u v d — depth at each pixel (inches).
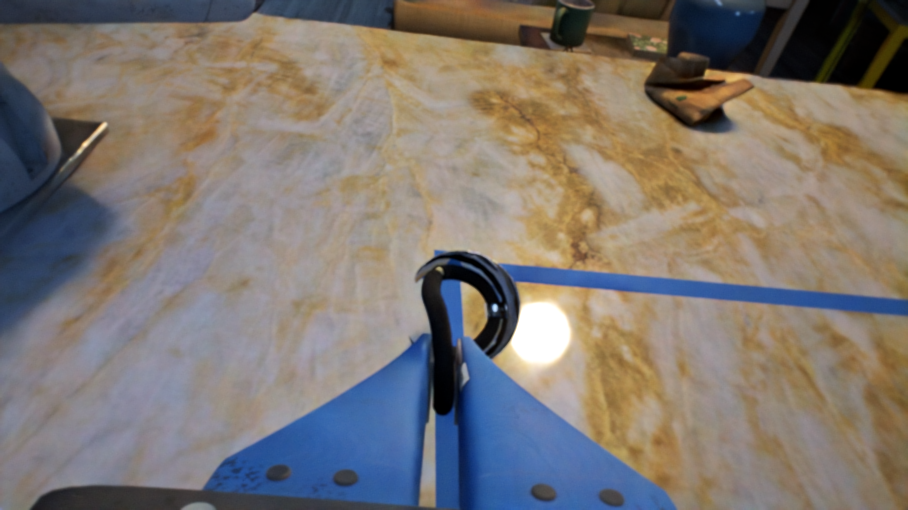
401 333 15.49
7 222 16.31
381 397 5.47
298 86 25.90
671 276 18.74
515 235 19.41
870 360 16.87
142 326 14.64
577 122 26.51
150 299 15.35
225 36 29.17
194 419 12.84
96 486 3.51
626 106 28.52
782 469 13.68
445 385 6.50
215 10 15.66
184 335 14.58
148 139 21.18
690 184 23.42
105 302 15.09
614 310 17.18
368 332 15.38
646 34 60.32
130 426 12.54
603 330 16.49
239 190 19.48
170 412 12.90
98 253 16.42
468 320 16.15
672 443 13.87
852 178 25.52
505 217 20.13
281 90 25.41
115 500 3.38
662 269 18.96
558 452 4.63
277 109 24.06
